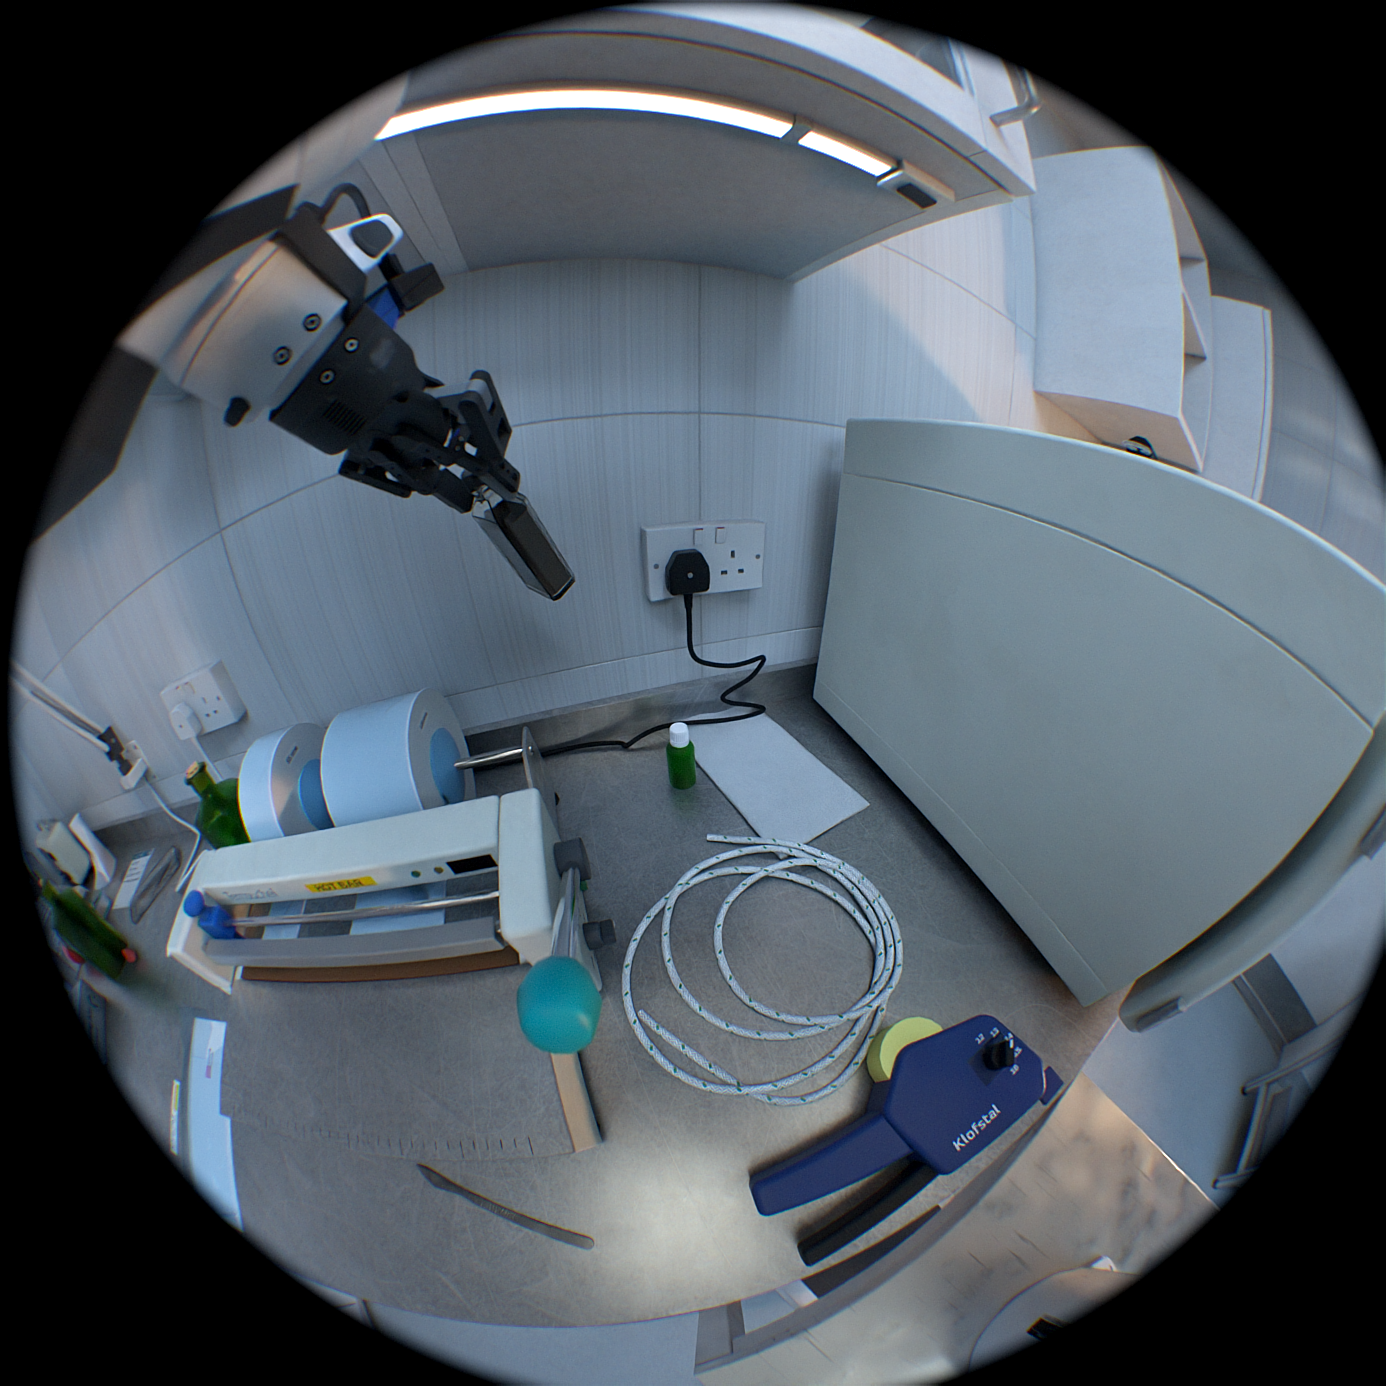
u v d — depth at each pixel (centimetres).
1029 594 24.3
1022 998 24.2
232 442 15.3
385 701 29.5
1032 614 24.5
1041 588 23.2
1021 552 24.0
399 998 18.2
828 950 31.3
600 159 8.5
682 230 18.9
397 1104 11.9
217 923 12.7
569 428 33.3
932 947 30.3
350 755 24.9
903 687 41.1
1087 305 25.8
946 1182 12.6
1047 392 43.7
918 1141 14.1
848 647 49.1
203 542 18.3
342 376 8.5
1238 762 10.2
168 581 16.5
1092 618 19.7
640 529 42.7
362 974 18.7
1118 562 16.7
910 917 33.2
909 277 30.5
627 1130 18.4
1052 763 24.9
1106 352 28.5
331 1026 14.4
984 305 34.2
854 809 44.4
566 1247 9.3
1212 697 11.9
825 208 14.3
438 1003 18.8
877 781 48.7
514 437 31.7
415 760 27.4
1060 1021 21.1
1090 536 18.1
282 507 23.1
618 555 43.5
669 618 50.5
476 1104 13.8
